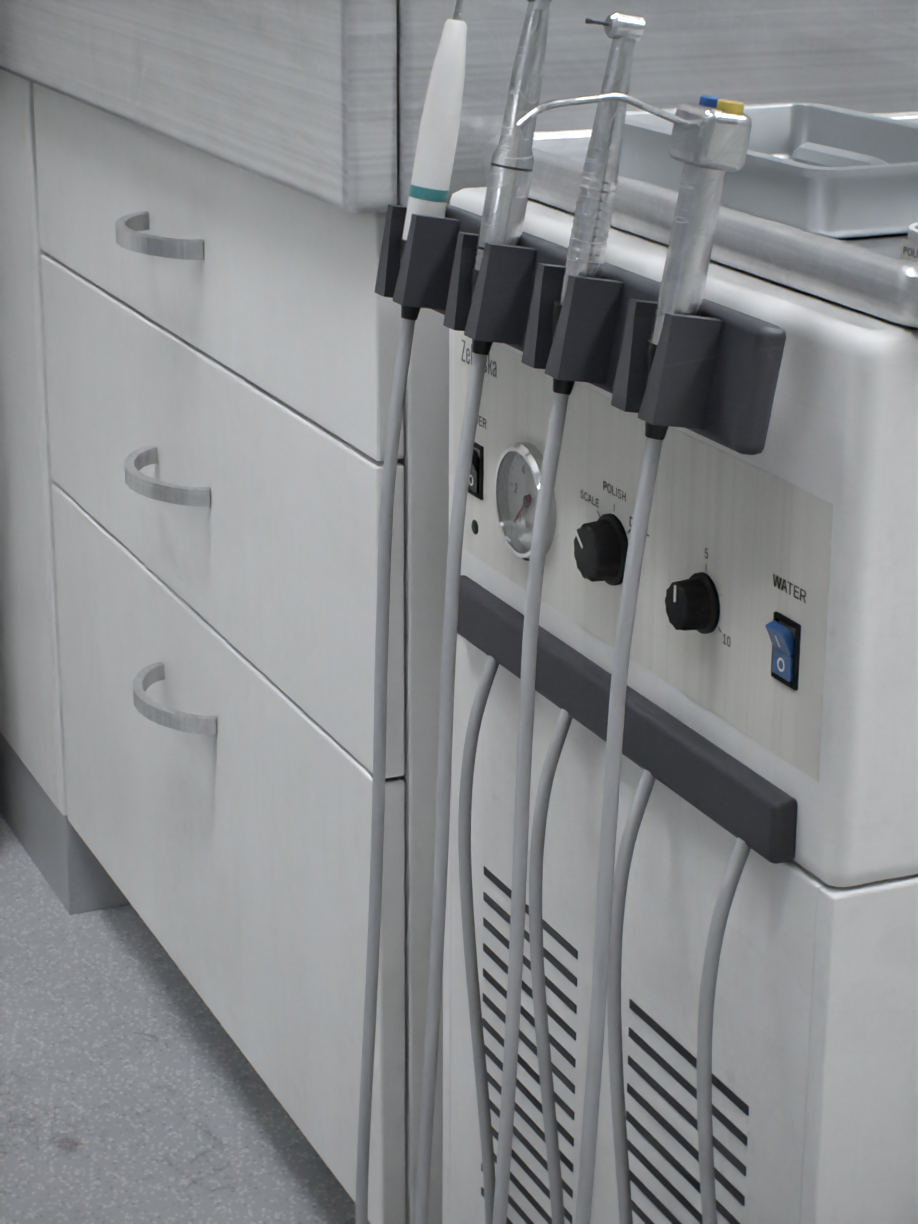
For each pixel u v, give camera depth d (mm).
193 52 1611
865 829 1086
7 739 2489
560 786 1334
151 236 1739
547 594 1318
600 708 1250
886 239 1202
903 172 1191
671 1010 1246
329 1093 1704
